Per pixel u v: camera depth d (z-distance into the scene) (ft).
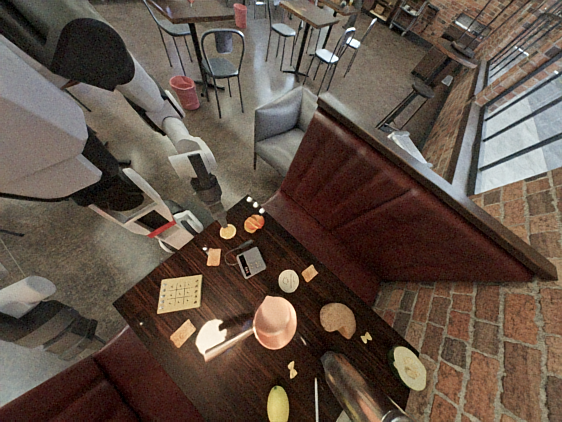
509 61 7.821
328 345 1.814
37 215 3.719
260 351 1.661
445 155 5.342
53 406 1.451
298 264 2.127
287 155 4.157
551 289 1.510
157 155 5.057
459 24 10.289
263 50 9.375
